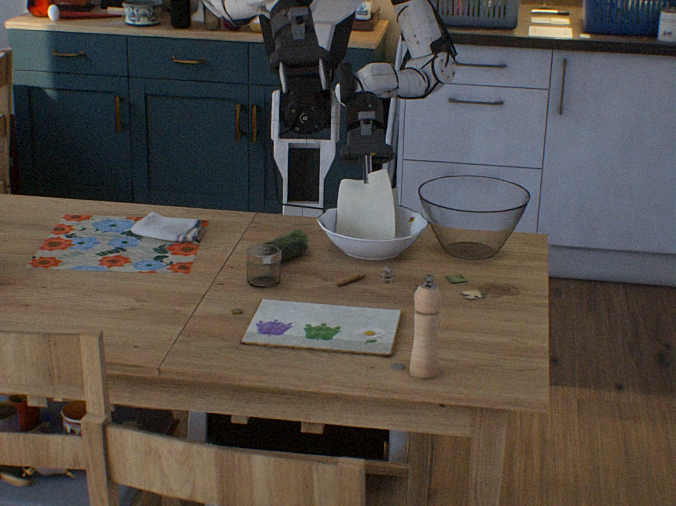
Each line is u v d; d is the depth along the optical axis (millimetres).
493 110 4453
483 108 4456
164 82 4790
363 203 2895
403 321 2502
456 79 4433
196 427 3311
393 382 2257
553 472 3418
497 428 2291
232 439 3340
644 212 4503
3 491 2393
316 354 2355
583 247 4652
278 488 1784
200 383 2355
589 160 4466
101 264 2740
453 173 4558
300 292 2625
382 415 2322
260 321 2473
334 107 3271
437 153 4540
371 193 2885
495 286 2680
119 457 1854
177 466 1819
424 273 2738
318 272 2729
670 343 4198
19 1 5201
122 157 4926
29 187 5031
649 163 4438
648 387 3898
